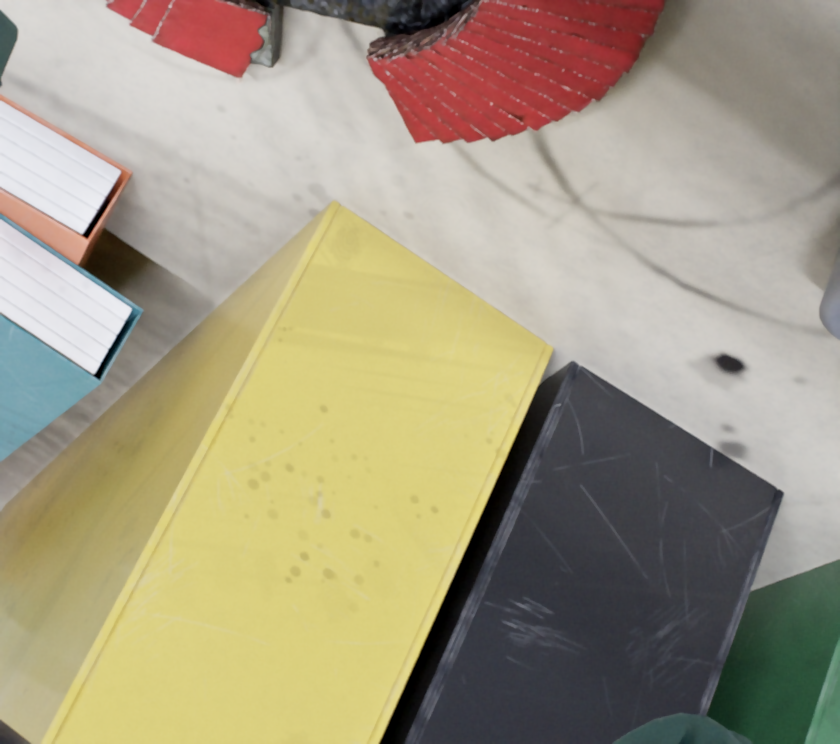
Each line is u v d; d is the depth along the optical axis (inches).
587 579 14.99
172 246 16.78
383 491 14.47
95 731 12.83
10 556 20.28
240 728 13.33
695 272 14.00
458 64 12.28
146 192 16.19
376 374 14.77
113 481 16.71
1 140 15.67
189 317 17.77
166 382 17.39
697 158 12.89
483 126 12.95
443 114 12.95
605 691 14.70
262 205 15.62
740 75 12.02
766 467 15.88
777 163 12.59
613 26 11.54
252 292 15.98
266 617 13.69
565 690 14.56
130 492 15.50
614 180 13.47
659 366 15.25
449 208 14.59
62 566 16.46
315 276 14.80
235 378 14.23
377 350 14.84
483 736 14.14
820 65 11.65
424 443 14.77
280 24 13.50
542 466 15.19
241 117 14.68
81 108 15.48
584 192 13.73
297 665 13.68
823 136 12.18
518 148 13.61
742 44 11.78
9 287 15.65
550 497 15.12
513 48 12.01
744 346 14.53
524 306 15.31
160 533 13.52
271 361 14.38
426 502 14.61
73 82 15.20
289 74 13.96
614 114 12.86
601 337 15.24
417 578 14.37
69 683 12.98
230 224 16.08
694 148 12.82
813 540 16.58
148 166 15.82
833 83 11.73
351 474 14.39
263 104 14.41
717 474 15.86
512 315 15.50
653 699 14.84
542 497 15.09
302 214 15.49
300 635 13.77
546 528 15.01
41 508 20.30
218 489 13.84
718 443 15.87
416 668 14.73
